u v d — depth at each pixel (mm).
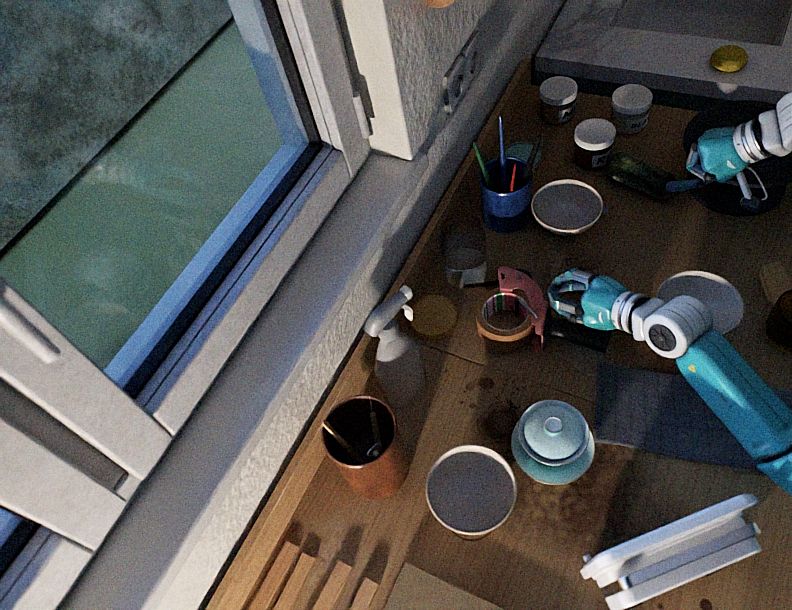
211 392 903
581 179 1323
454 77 1148
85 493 715
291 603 931
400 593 909
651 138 1359
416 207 1185
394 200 1063
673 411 1010
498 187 1294
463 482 986
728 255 1163
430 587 908
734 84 1385
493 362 1111
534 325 1069
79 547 731
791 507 909
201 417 882
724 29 1863
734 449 963
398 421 1075
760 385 853
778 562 873
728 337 1071
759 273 1127
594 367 1076
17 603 676
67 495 692
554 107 1403
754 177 1119
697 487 943
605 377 1058
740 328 1077
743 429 852
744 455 955
